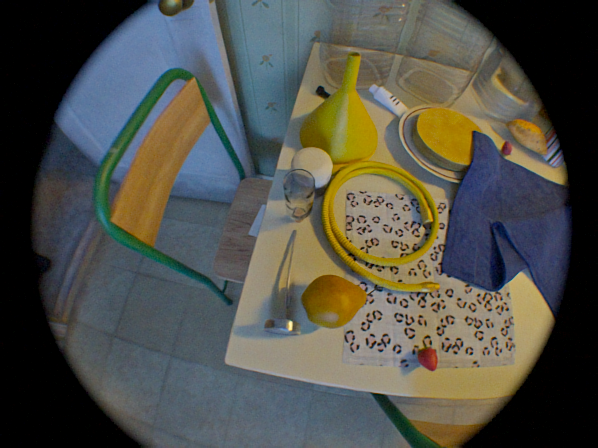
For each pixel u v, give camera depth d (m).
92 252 1.108
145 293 1.034
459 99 0.505
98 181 0.297
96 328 0.956
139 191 0.380
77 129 0.816
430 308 0.313
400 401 0.872
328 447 0.802
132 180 0.360
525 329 0.298
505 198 0.388
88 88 0.630
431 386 0.273
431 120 0.418
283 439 0.814
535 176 0.414
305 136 0.417
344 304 0.259
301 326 0.304
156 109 0.706
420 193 0.375
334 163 0.409
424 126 0.410
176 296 1.034
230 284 1.062
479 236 0.355
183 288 1.050
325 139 0.391
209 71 0.568
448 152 0.386
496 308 0.312
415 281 0.329
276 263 0.339
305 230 0.361
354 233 0.359
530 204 0.385
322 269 0.336
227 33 0.610
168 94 0.649
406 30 0.526
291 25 0.570
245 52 0.658
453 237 0.354
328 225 0.349
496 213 0.373
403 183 0.391
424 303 0.316
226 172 0.980
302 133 0.424
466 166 0.385
